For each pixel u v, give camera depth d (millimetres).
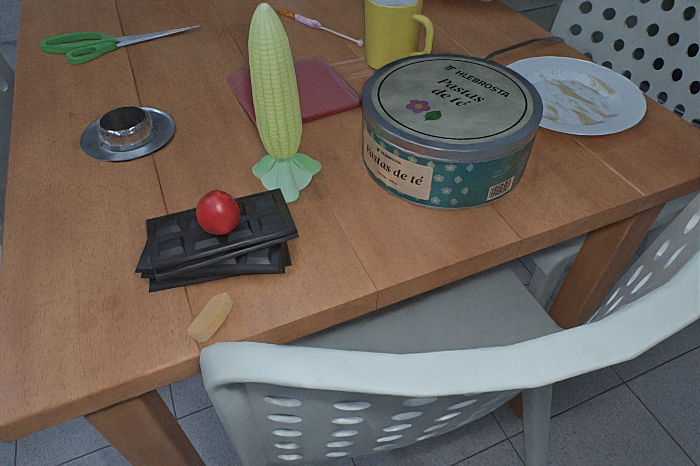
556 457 1059
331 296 446
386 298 465
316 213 519
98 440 1088
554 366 273
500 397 479
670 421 1112
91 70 725
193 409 1135
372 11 661
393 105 514
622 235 675
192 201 532
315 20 811
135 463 558
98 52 749
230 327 424
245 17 847
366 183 551
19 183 553
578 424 1108
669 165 570
